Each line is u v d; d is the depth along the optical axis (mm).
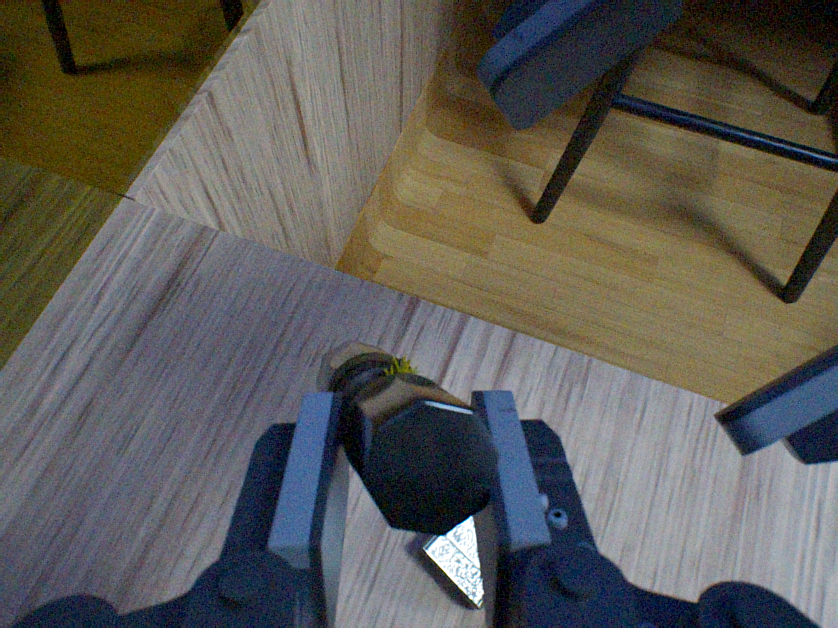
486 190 1099
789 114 1178
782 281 1030
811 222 1078
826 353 100
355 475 361
